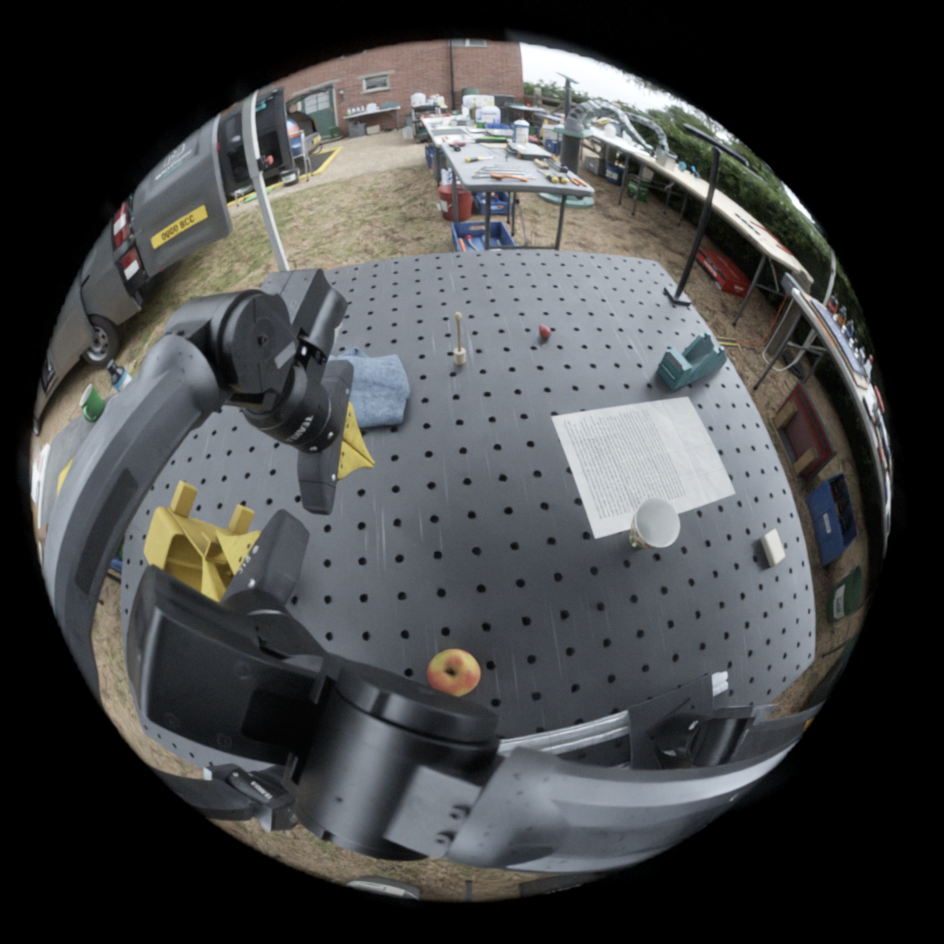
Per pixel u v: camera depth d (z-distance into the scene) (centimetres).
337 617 46.2
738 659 39.8
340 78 344.4
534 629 45.3
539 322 71.7
